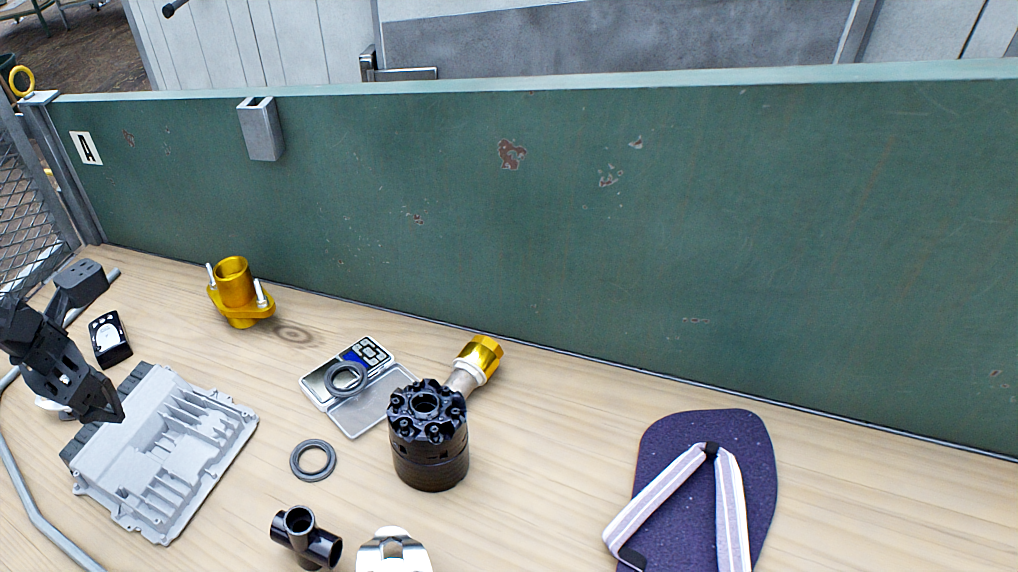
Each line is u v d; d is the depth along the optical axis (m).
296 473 0.695
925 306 0.448
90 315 1.098
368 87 0.647
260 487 0.707
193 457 0.747
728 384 0.586
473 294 0.719
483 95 0.559
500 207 0.622
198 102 0.813
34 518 0.779
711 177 0.483
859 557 0.467
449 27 1.690
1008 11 1.116
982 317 0.431
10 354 0.599
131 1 2.547
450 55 1.739
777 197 0.464
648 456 0.568
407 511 0.623
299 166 0.768
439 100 0.590
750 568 0.468
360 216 0.756
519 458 0.620
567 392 0.652
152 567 0.684
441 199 0.662
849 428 0.531
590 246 0.586
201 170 0.904
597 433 0.609
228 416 0.773
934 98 0.378
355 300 0.873
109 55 4.547
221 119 0.805
